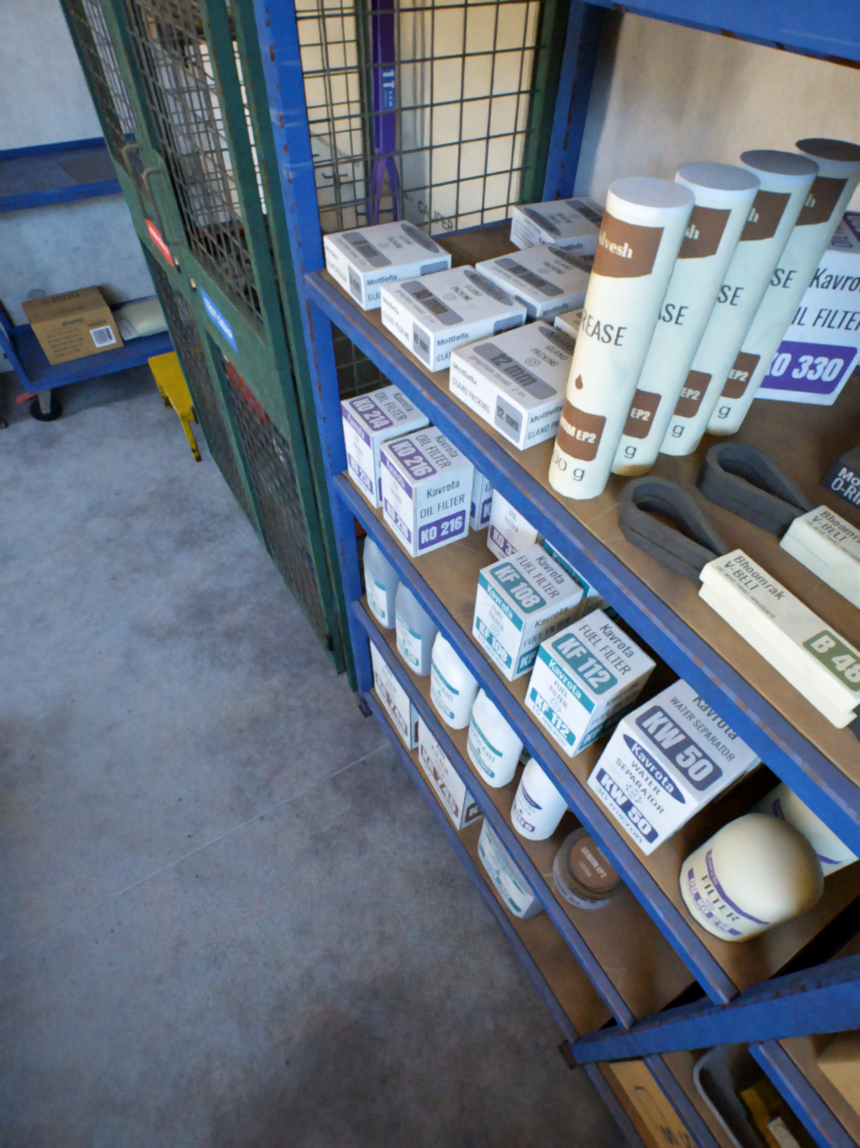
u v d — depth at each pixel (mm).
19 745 1703
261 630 1967
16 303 2708
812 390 634
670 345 464
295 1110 1230
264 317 951
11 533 2211
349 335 755
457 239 891
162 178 1188
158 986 1356
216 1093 1243
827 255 538
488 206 1121
